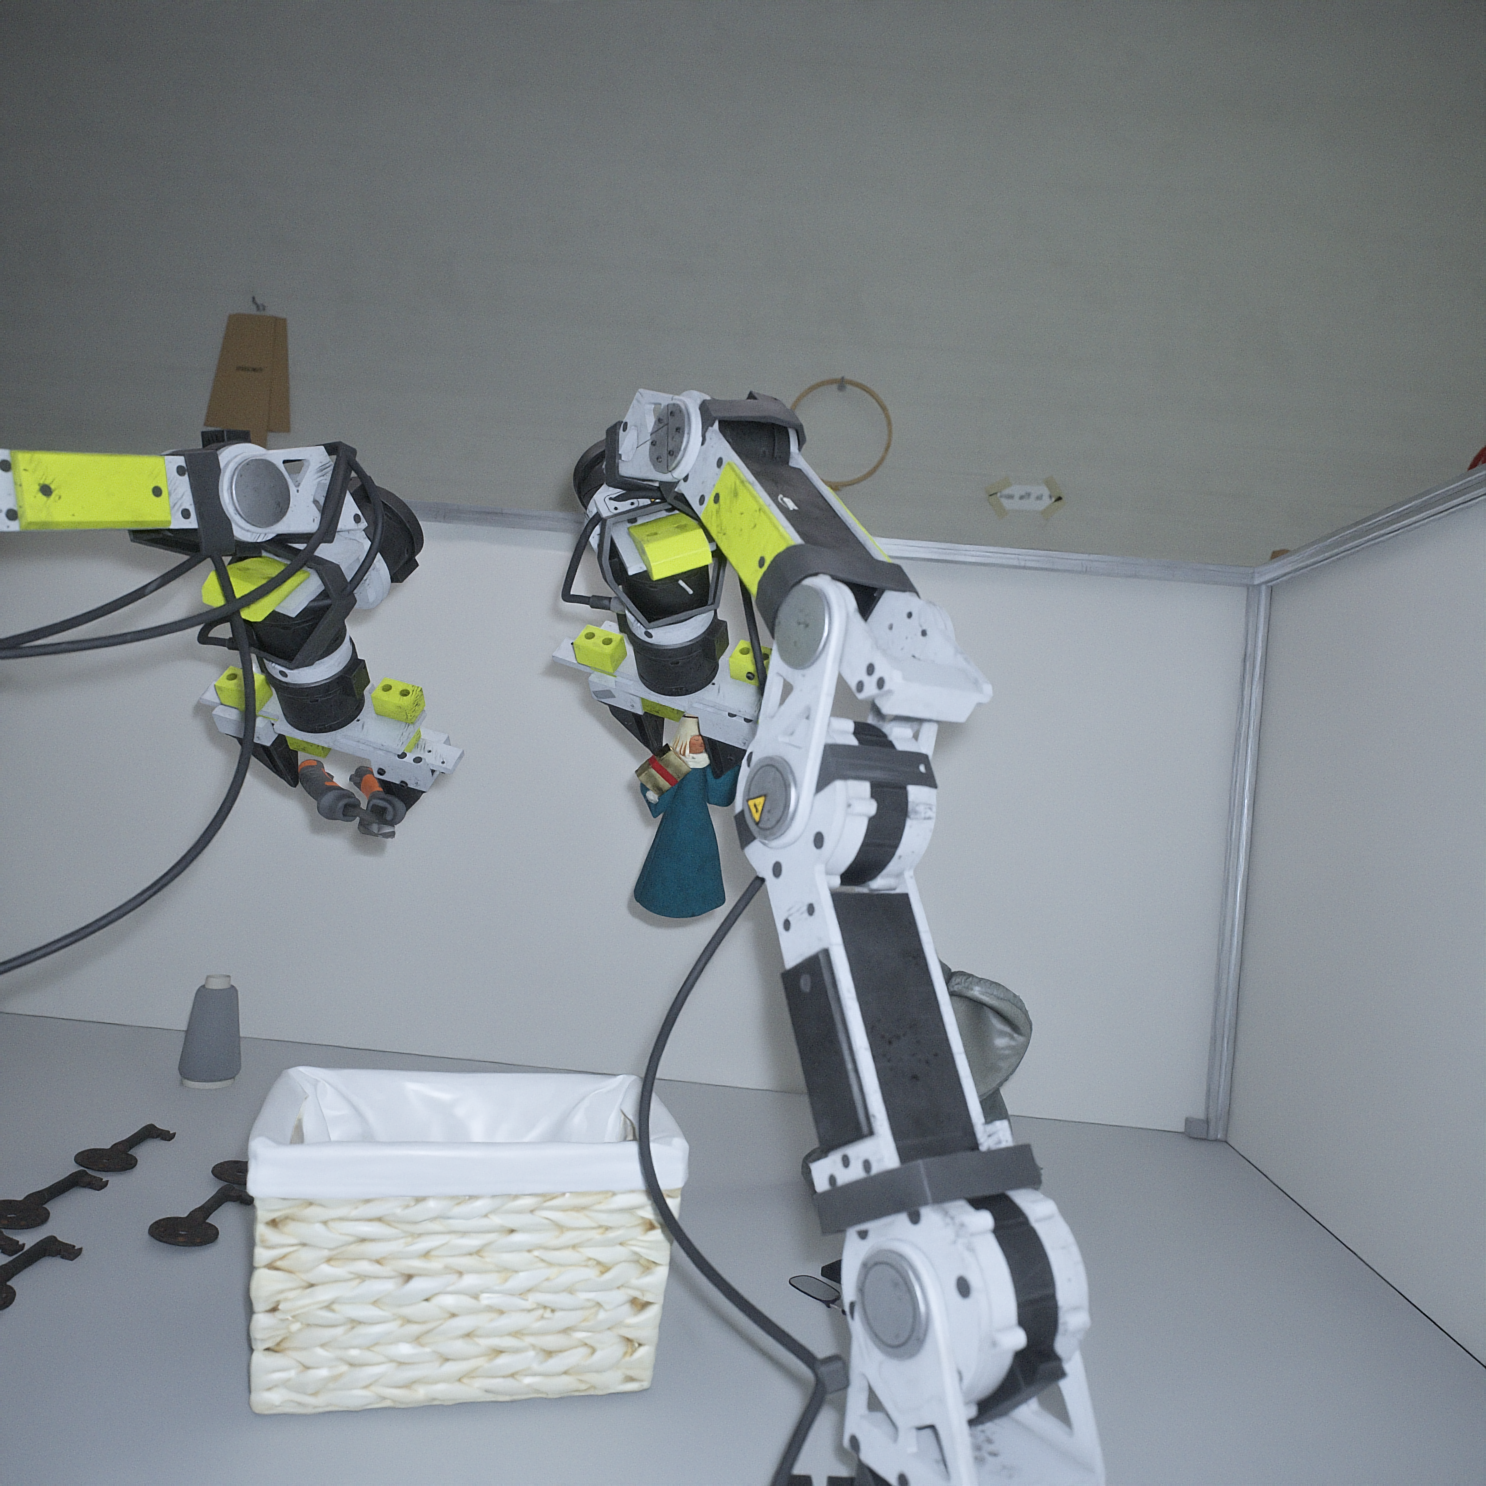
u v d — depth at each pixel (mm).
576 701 1363
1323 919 1113
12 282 2075
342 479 748
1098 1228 1005
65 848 1387
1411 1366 800
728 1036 1348
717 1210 969
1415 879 955
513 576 1370
